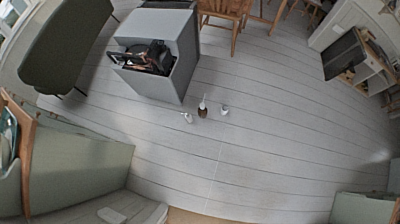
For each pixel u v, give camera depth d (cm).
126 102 116.5
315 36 116.6
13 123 23.8
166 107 114.8
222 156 105.5
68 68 83.7
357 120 110.7
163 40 62.4
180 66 82.9
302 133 108.6
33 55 43.6
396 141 100.2
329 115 112.3
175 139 108.7
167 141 108.4
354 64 79.7
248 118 112.1
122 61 74.8
